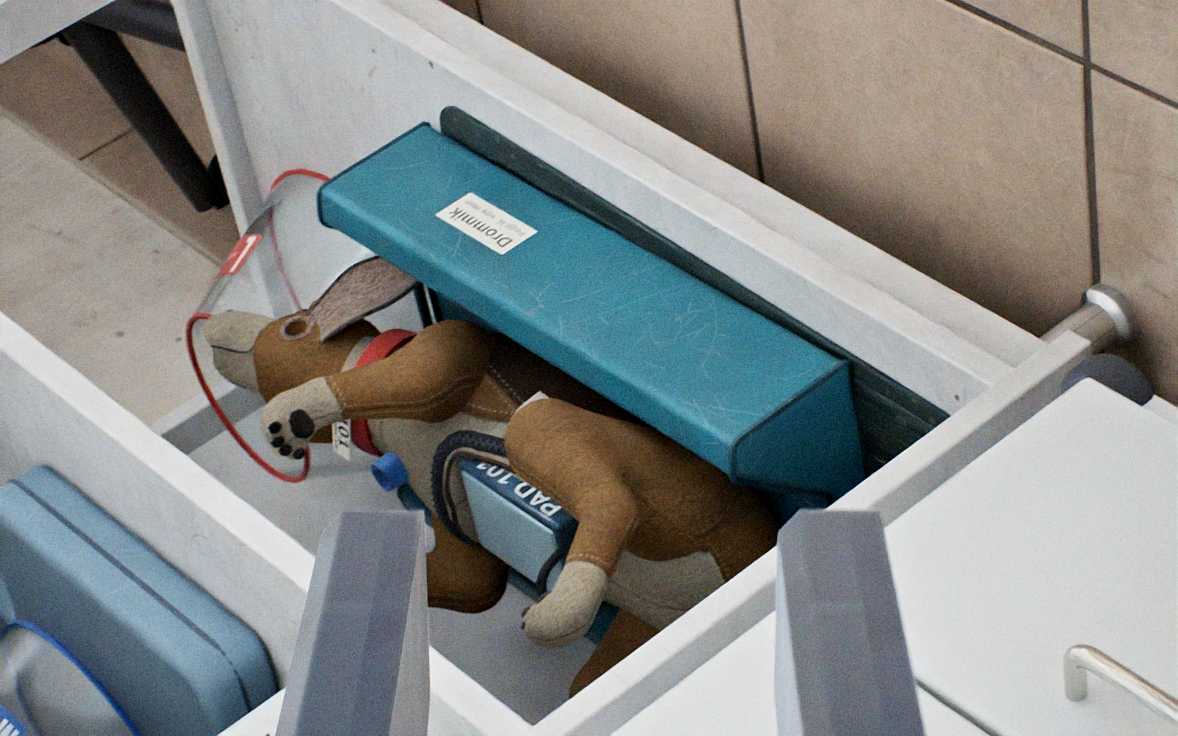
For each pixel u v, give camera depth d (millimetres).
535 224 1950
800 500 1870
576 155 1937
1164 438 1555
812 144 1944
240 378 2117
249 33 2231
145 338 2595
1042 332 1855
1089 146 1721
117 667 1842
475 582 2029
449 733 1599
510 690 2202
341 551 258
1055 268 1808
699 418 1776
